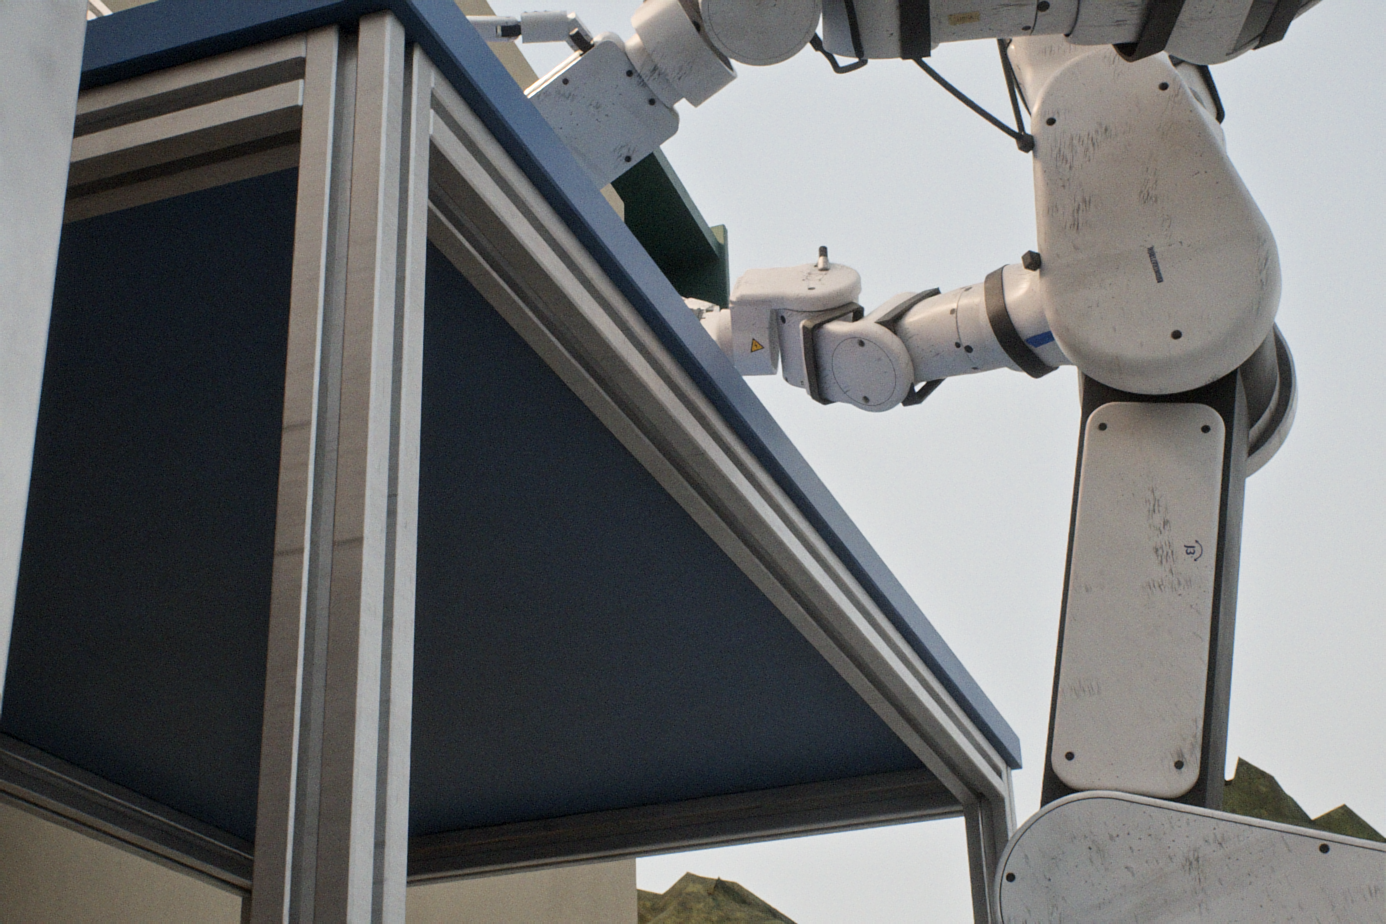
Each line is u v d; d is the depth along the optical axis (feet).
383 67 3.078
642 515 4.874
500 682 5.904
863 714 6.273
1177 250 4.478
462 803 6.997
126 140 3.206
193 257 3.762
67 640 5.491
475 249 3.506
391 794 2.670
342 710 2.637
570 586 5.262
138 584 5.157
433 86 3.231
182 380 4.190
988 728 6.439
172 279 3.830
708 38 4.474
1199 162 4.551
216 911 9.211
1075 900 4.008
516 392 4.285
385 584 2.803
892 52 4.282
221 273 3.816
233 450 4.488
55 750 6.334
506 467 4.611
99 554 4.978
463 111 3.329
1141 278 4.477
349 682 2.651
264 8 3.172
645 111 4.387
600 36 4.354
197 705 5.999
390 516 2.847
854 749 6.590
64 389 4.208
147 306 3.916
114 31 3.270
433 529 4.908
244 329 4.008
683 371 4.196
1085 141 4.665
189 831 7.002
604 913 13.983
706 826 6.970
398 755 2.707
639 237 19.141
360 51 3.108
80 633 5.448
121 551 4.966
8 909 7.787
